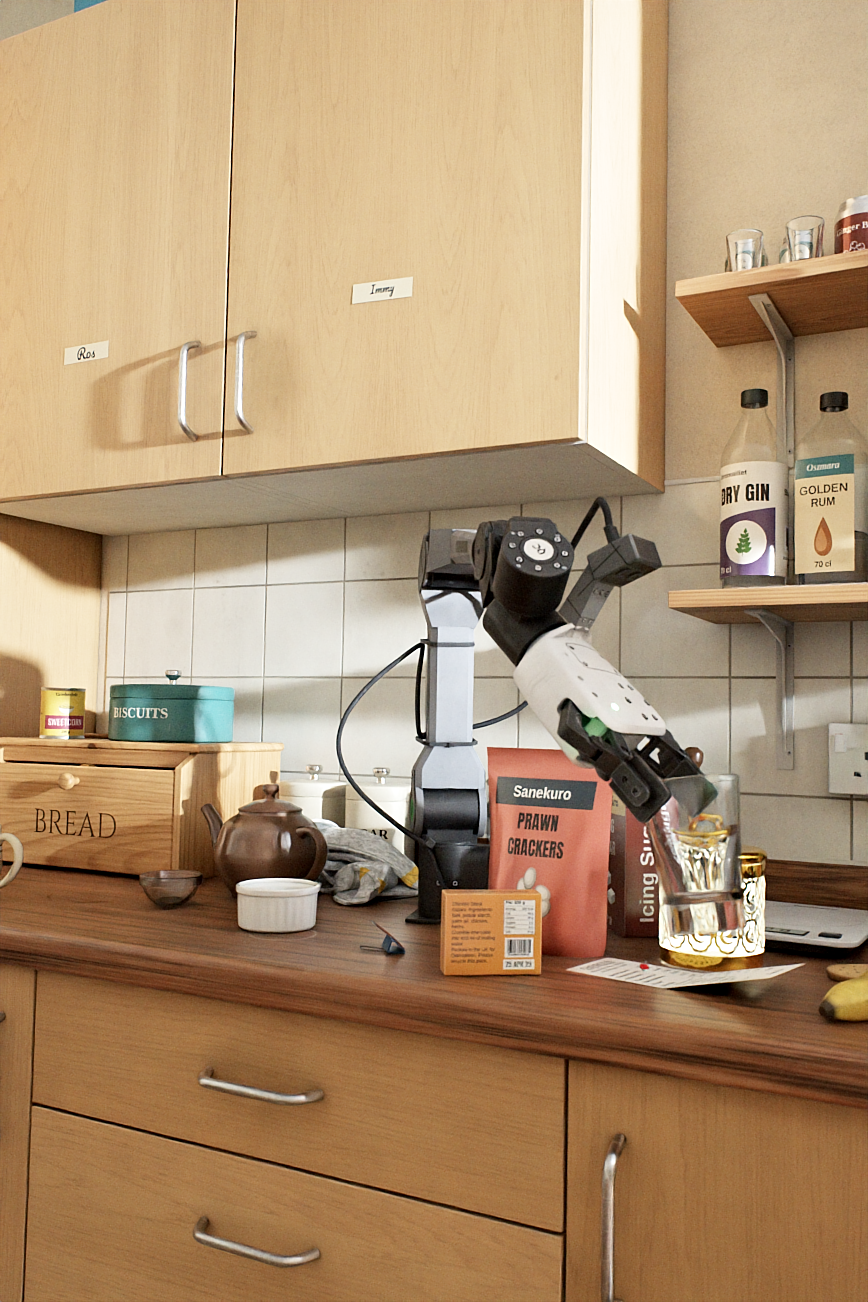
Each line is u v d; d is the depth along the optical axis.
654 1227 0.864
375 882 1.369
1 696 1.790
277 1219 1.025
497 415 1.283
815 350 1.434
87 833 1.583
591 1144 0.892
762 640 1.441
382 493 1.554
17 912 1.268
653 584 1.513
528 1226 0.917
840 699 1.392
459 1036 0.929
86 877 1.547
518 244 1.284
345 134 1.407
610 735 0.829
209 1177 1.064
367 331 1.373
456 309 1.317
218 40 1.514
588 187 1.269
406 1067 0.973
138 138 1.572
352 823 1.560
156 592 1.924
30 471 1.633
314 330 1.411
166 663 1.904
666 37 1.542
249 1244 1.038
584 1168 0.893
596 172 1.283
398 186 1.365
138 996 1.118
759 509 1.354
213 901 1.369
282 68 1.460
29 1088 1.180
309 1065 1.019
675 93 1.543
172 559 1.911
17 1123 1.184
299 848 1.369
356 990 0.977
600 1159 0.887
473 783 1.273
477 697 1.626
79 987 1.155
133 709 1.611
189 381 1.502
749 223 1.484
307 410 1.408
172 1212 1.082
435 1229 0.951
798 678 1.417
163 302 1.532
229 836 1.373
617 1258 0.876
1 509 1.736
